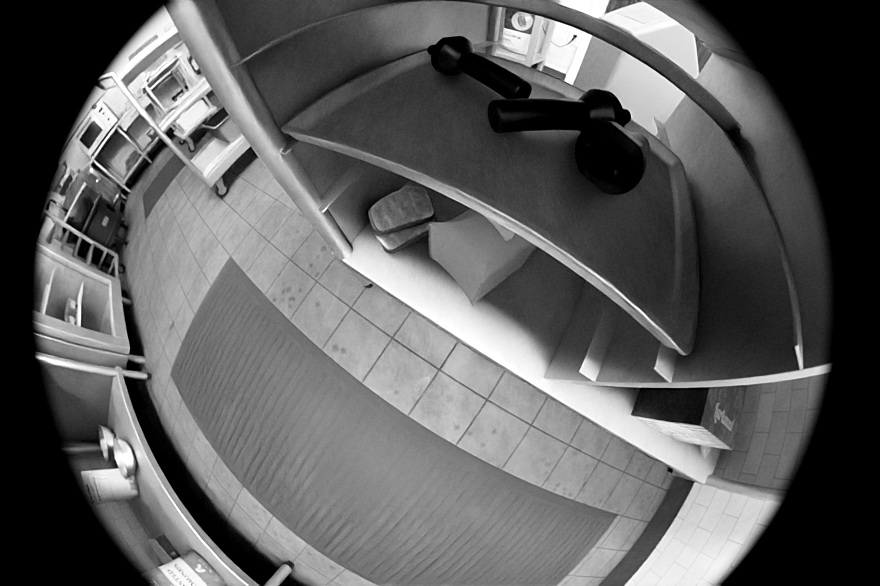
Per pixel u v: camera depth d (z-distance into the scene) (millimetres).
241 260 692
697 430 196
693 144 157
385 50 205
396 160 147
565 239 153
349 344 610
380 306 639
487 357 418
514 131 178
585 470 493
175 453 454
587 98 144
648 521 384
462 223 317
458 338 422
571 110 150
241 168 857
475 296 381
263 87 130
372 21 149
